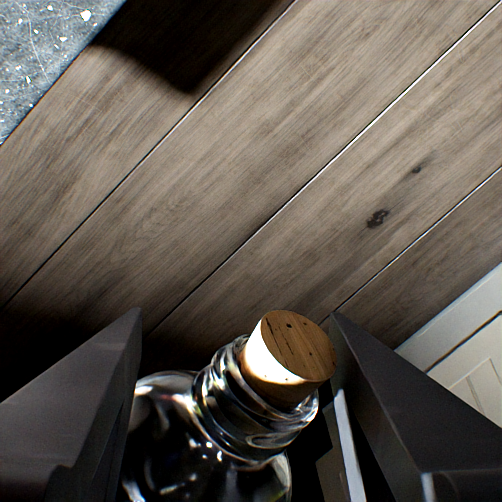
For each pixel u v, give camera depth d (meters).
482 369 1.774
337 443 2.060
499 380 1.739
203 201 1.747
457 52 1.639
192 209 1.754
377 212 1.822
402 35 1.604
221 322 1.932
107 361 0.174
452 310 1.988
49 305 1.840
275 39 1.574
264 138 1.686
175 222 1.766
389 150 1.741
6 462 0.133
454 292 1.978
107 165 1.671
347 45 1.600
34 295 1.820
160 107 1.618
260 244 1.827
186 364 1.988
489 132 1.749
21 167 1.648
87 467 0.154
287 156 1.716
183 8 1.518
